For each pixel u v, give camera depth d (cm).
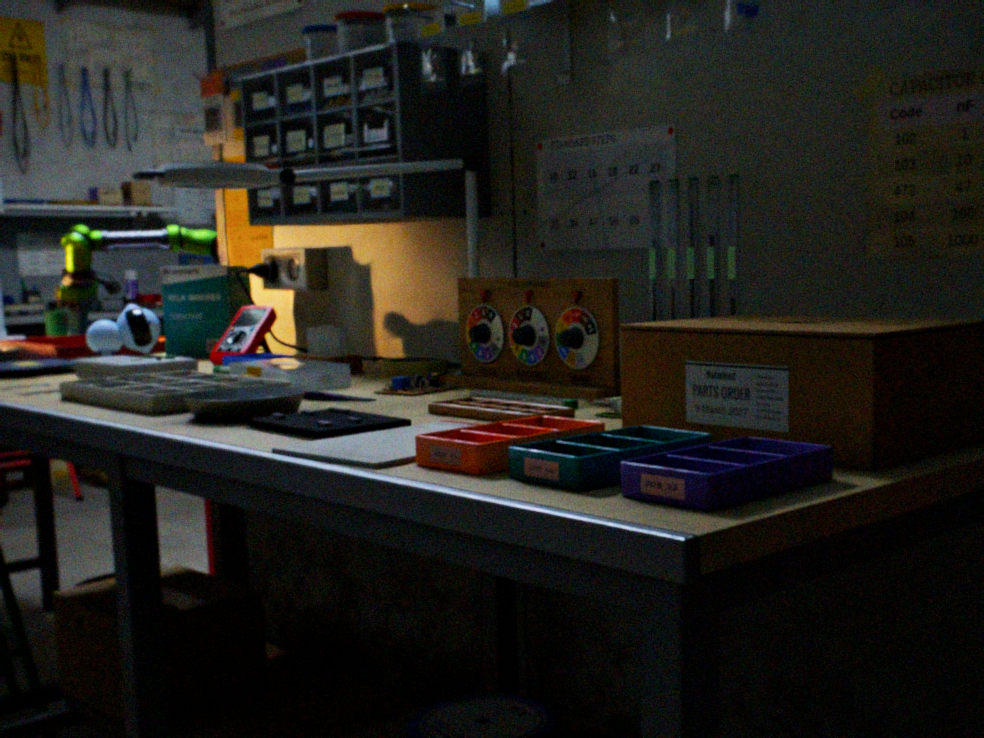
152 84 571.7
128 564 138.5
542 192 173.0
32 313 495.6
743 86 146.1
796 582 87.2
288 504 112.2
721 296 152.1
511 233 179.0
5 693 275.7
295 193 189.8
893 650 139.8
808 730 149.9
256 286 233.0
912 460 97.8
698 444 96.4
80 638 206.4
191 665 200.9
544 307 153.4
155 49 571.5
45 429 143.4
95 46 551.7
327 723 195.9
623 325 110.2
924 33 128.7
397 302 201.1
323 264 214.1
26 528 448.8
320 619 229.6
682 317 157.0
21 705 229.1
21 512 478.3
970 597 132.1
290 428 118.7
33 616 335.7
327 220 184.2
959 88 126.5
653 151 157.3
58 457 150.4
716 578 80.0
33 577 377.8
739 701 157.3
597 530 78.1
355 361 183.1
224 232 238.8
